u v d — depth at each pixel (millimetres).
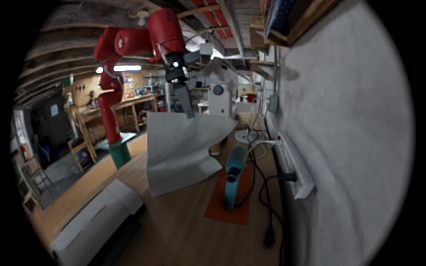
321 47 136
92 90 1529
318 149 189
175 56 199
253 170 408
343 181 93
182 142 305
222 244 179
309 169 214
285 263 129
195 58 214
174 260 136
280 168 447
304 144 263
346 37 52
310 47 183
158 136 249
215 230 213
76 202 597
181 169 413
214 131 347
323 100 174
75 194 685
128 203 196
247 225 219
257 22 504
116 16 428
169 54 192
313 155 207
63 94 833
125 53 187
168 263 127
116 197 194
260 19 485
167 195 306
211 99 778
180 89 229
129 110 2821
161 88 3806
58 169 880
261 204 272
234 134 708
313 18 106
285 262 132
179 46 188
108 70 382
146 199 281
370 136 51
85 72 1157
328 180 133
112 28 201
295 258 112
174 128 265
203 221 236
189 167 427
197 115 278
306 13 120
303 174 205
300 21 167
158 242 170
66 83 783
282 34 312
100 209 148
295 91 341
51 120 1221
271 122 773
